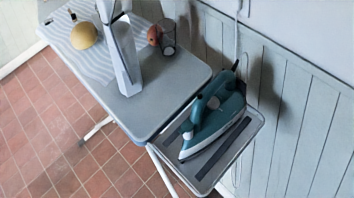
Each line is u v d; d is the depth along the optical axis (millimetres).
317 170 1071
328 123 936
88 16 1444
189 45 1365
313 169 1086
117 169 1993
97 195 1891
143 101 1054
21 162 2118
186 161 908
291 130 1089
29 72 2751
